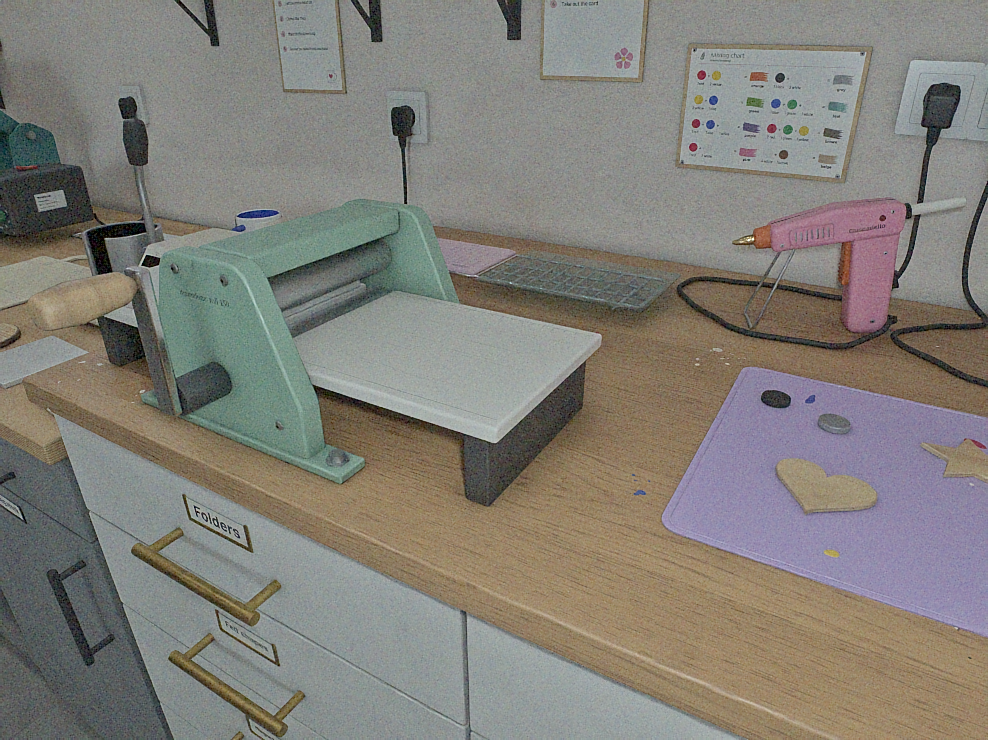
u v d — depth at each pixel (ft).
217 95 4.326
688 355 2.168
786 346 2.236
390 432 1.730
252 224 3.717
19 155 4.807
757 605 1.186
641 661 1.088
